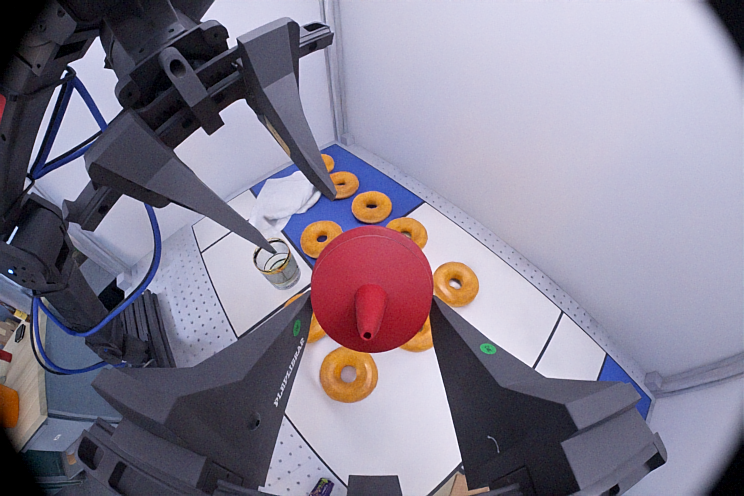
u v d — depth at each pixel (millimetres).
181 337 395
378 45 448
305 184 644
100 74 190
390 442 310
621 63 152
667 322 244
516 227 493
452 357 78
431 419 331
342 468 282
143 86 55
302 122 84
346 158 737
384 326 83
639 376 311
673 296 223
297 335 83
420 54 396
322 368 356
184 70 59
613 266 327
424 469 280
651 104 150
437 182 616
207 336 403
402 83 484
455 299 424
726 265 116
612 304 358
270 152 663
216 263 506
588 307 419
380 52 460
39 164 73
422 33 355
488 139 421
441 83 413
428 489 258
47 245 93
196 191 69
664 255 224
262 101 87
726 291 119
